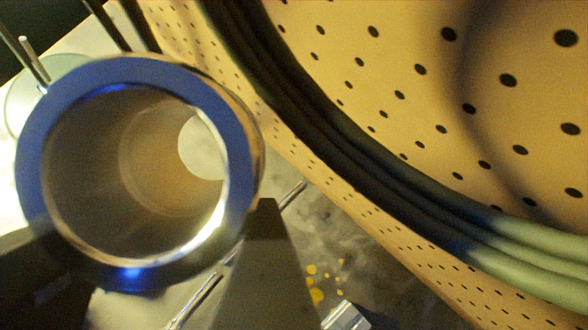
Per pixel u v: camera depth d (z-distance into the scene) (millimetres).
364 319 477
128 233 114
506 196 179
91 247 96
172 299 511
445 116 166
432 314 521
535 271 99
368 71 183
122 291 511
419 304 523
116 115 120
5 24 618
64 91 90
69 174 104
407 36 146
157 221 132
